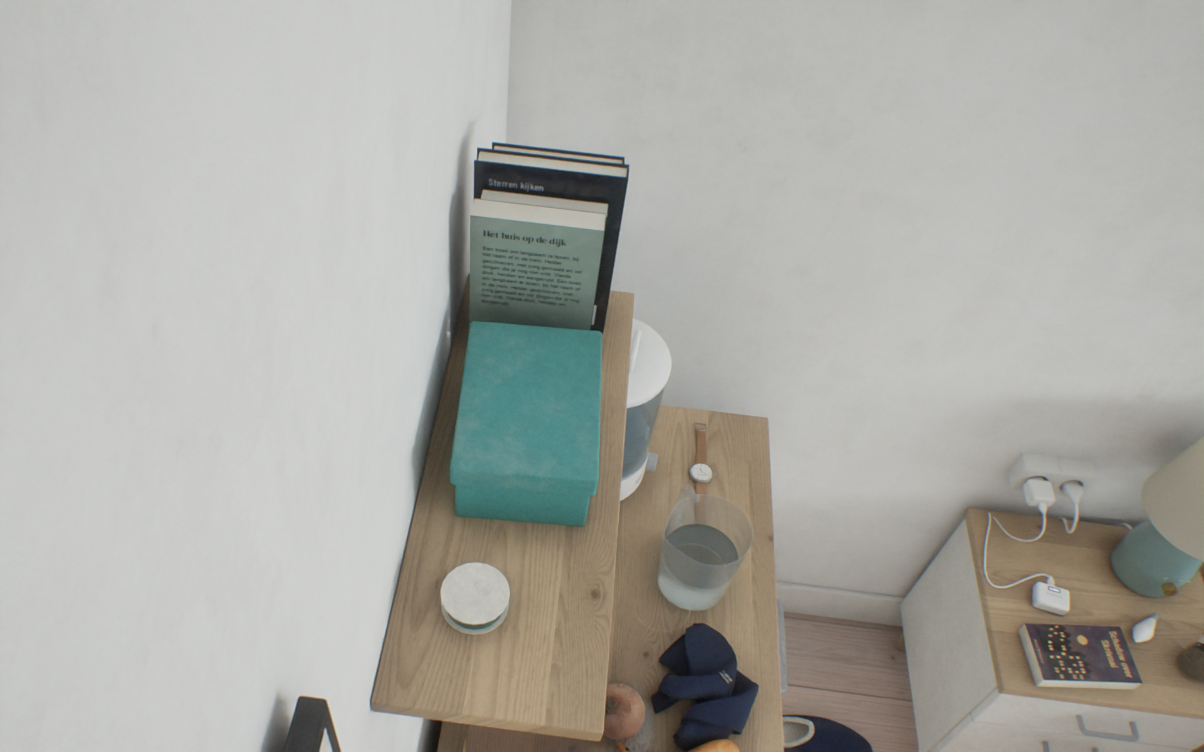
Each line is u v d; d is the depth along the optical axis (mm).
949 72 1291
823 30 1266
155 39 288
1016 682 1753
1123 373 1682
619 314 1142
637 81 1354
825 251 1549
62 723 284
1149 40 1228
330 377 555
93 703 303
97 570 294
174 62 303
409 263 765
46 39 232
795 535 2186
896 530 2126
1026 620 1832
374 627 817
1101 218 1442
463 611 870
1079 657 1760
